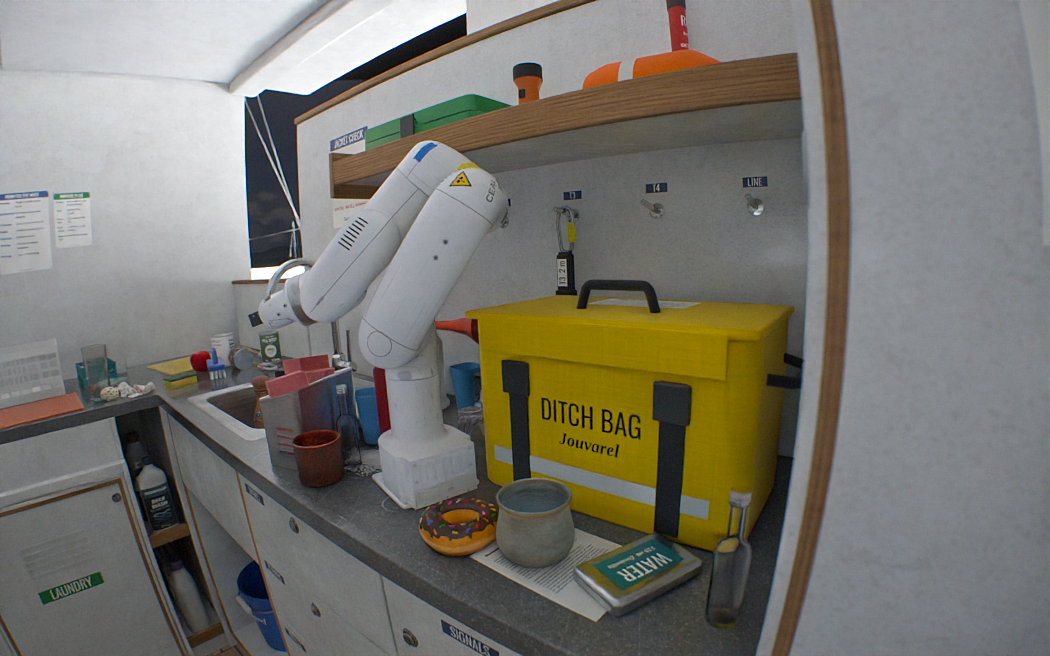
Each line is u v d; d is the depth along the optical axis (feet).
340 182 3.117
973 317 0.600
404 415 2.226
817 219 0.739
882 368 0.706
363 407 2.825
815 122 0.709
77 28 3.401
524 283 3.302
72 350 4.775
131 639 3.462
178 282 5.902
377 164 2.847
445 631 1.611
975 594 0.614
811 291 0.766
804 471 0.812
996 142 0.530
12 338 4.133
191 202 5.935
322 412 2.665
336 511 2.097
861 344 0.724
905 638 0.700
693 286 2.598
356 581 1.972
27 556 2.765
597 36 2.659
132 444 4.386
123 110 4.959
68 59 3.930
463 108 2.647
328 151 4.516
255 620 4.166
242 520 2.907
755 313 1.817
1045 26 0.424
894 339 0.688
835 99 0.673
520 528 1.602
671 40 2.268
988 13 0.483
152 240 5.548
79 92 4.433
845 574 0.776
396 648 1.903
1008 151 0.521
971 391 0.614
